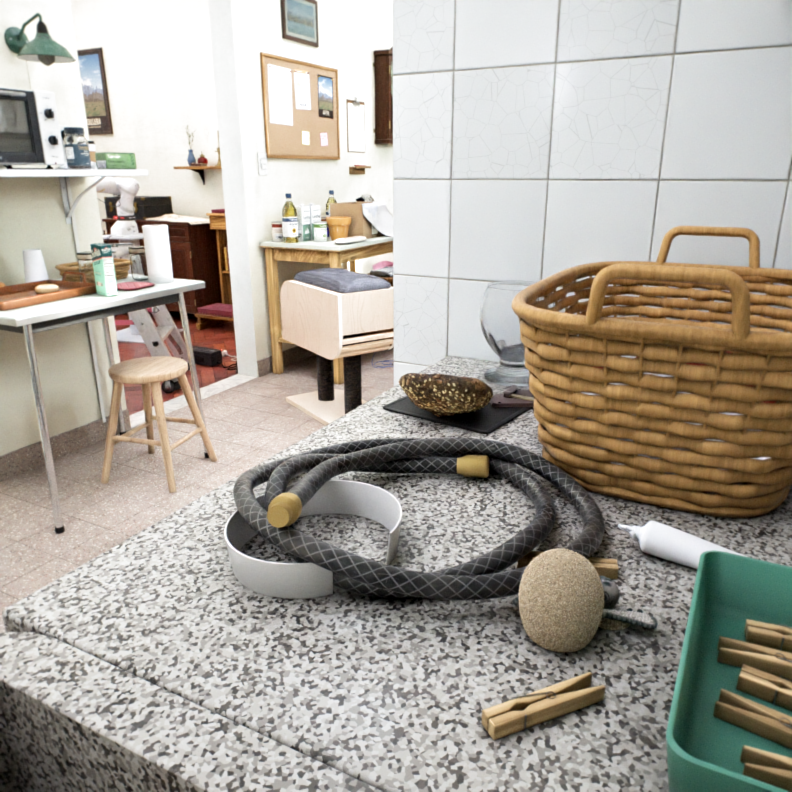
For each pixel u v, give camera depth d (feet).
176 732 1.179
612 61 2.885
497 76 3.125
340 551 1.471
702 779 0.947
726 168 2.801
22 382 8.875
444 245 3.489
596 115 2.975
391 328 10.368
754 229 2.816
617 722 1.198
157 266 8.530
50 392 9.259
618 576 1.628
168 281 8.653
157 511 7.998
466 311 3.537
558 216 3.177
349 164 14.919
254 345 13.005
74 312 7.155
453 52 3.191
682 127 2.834
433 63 3.248
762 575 1.422
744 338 1.616
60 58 8.235
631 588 1.581
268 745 1.152
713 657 1.337
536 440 2.448
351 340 9.913
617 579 1.616
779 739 1.131
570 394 1.938
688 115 2.811
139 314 11.849
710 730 1.163
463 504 1.981
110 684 1.290
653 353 1.744
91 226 9.435
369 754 1.134
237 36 11.351
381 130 15.566
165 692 1.270
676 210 2.934
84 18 18.250
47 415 9.272
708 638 1.386
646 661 1.346
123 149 18.942
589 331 1.793
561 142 3.076
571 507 1.961
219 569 1.662
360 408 2.784
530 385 2.074
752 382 1.678
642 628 1.443
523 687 1.279
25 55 8.027
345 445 2.275
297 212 12.466
